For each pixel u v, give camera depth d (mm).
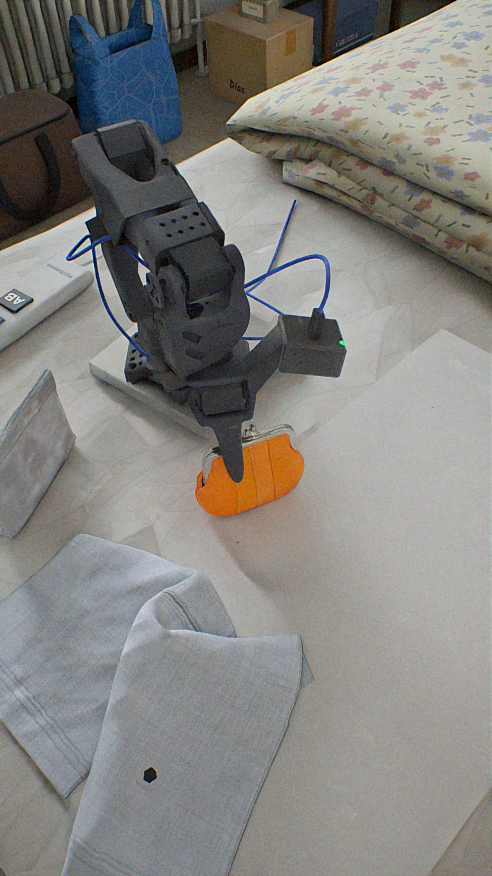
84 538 571
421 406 662
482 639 513
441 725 475
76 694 495
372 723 478
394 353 711
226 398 496
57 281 777
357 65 937
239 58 2110
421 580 545
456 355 704
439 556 558
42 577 558
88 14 1991
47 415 590
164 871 425
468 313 746
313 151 875
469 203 738
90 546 565
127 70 1870
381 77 877
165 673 462
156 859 428
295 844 434
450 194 750
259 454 554
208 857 429
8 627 531
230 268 465
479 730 472
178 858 429
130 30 1938
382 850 430
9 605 544
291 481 584
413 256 814
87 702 491
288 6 2584
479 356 702
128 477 623
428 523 578
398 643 513
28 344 742
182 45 2360
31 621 533
